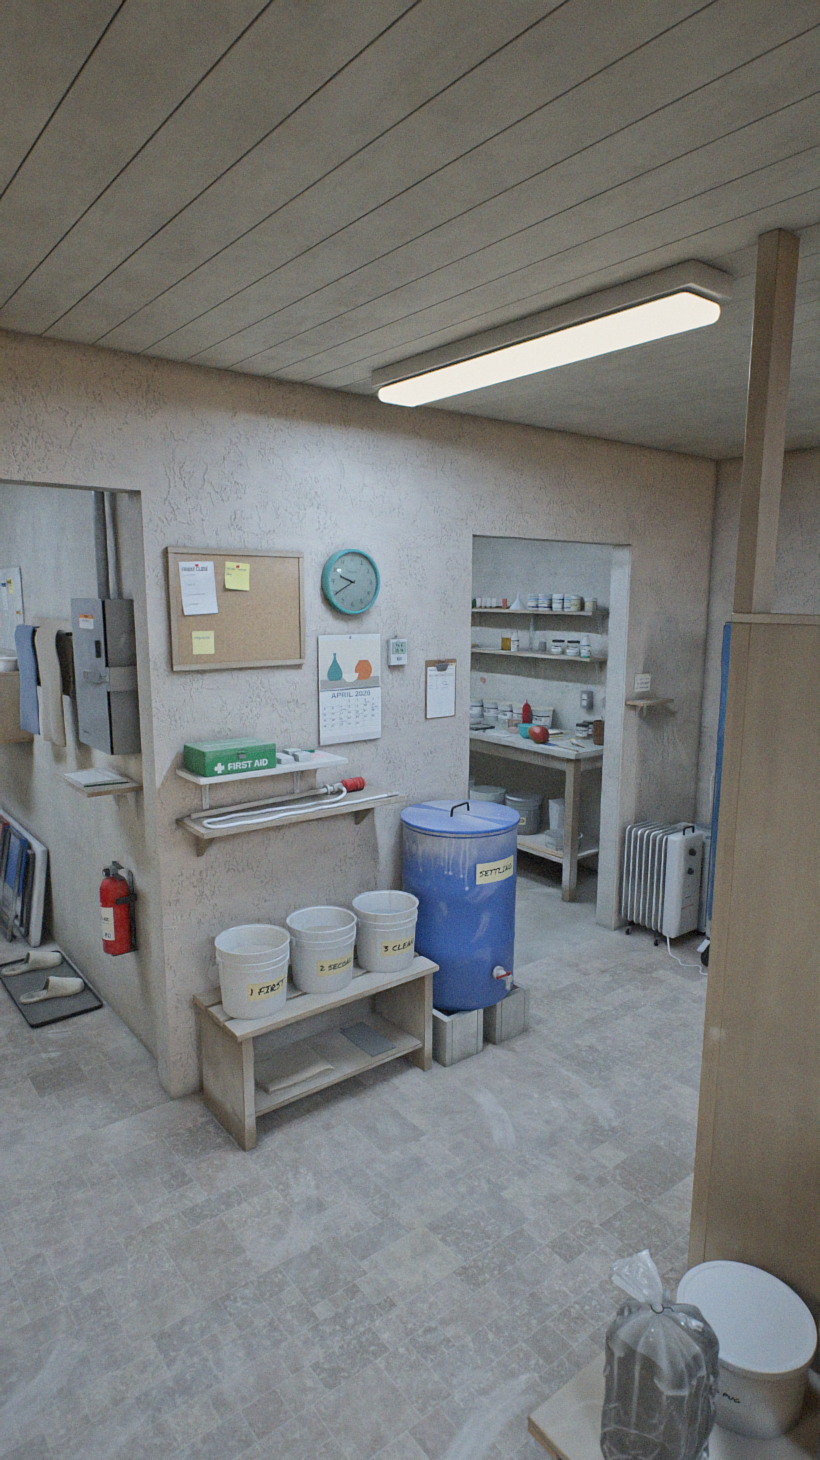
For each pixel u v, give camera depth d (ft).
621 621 13.784
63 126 4.221
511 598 18.948
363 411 10.000
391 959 9.878
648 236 5.479
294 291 6.522
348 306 6.857
